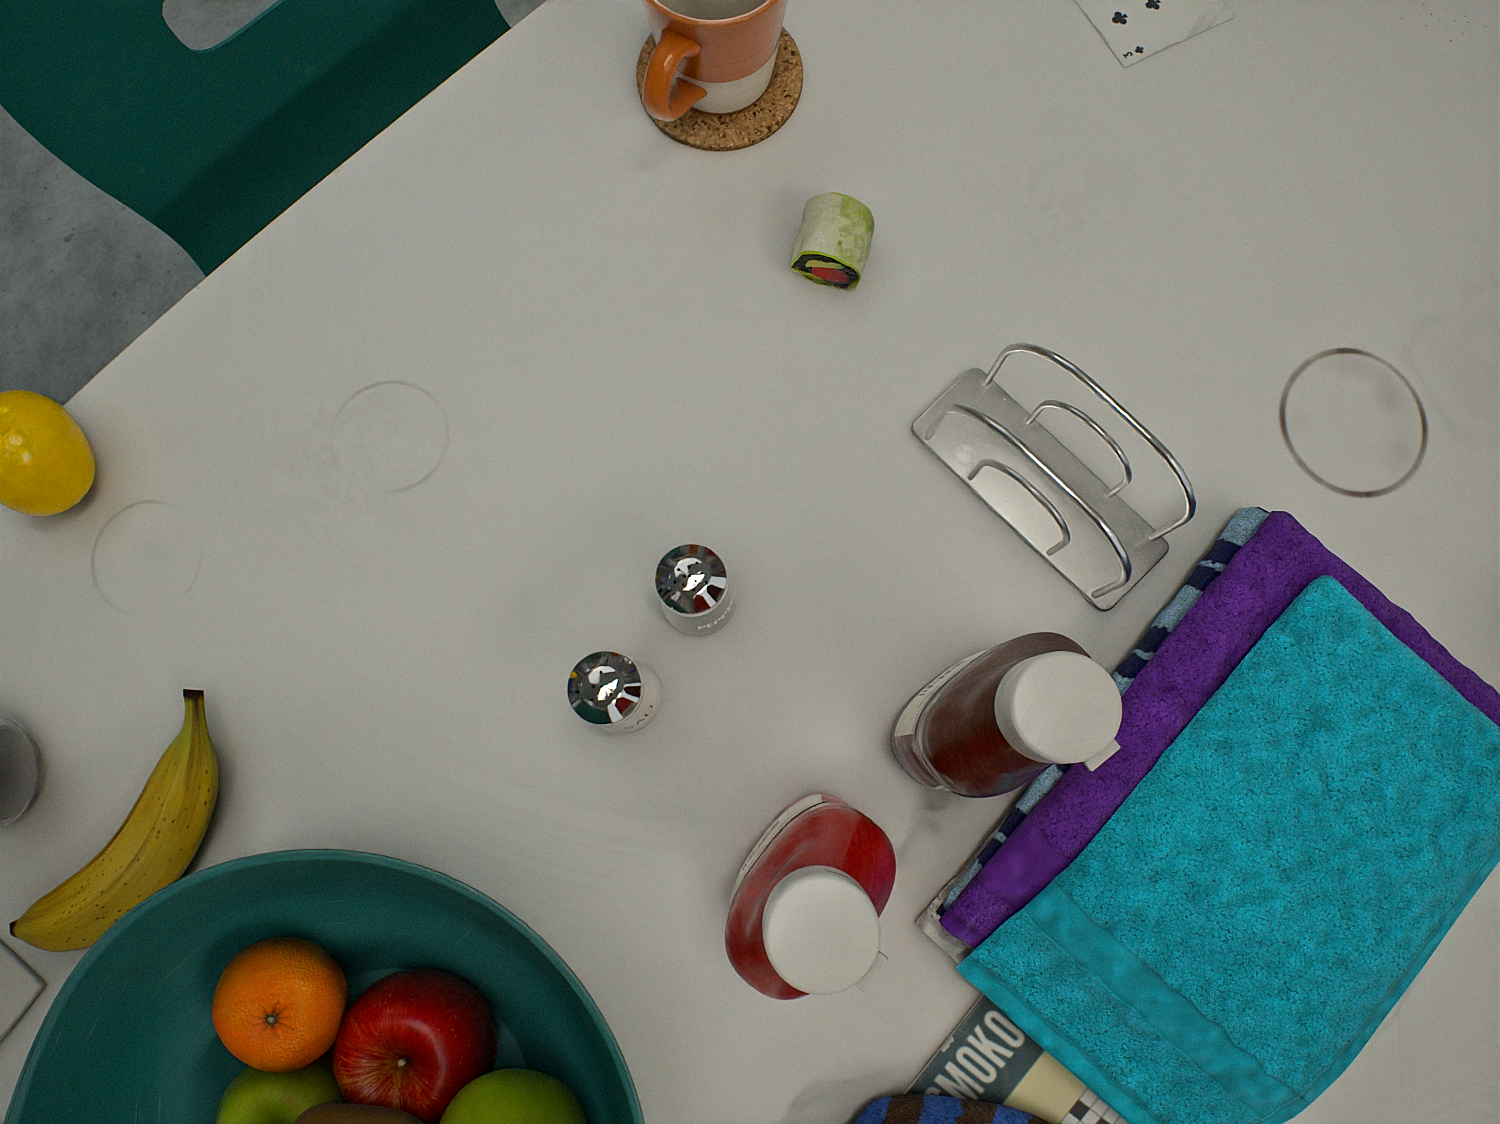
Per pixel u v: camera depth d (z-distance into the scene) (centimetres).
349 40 86.8
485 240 63.0
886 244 63.3
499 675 58.0
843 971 35.9
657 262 62.9
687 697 57.9
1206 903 50.0
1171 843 50.6
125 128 77.6
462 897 45.9
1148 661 54.3
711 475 60.4
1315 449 61.1
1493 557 59.9
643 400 61.2
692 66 58.5
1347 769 51.3
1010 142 64.6
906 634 58.7
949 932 51.7
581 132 64.5
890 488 60.3
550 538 59.6
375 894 50.4
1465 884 51.0
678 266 62.8
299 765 57.0
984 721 41.4
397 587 58.9
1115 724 37.6
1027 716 37.6
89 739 57.0
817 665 58.3
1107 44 66.1
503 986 52.7
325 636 58.3
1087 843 51.5
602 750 57.3
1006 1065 53.9
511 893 55.8
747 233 63.3
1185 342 62.2
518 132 64.4
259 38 81.4
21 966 54.0
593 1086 49.5
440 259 62.7
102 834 56.0
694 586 50.7
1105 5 66.6
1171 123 65.0
